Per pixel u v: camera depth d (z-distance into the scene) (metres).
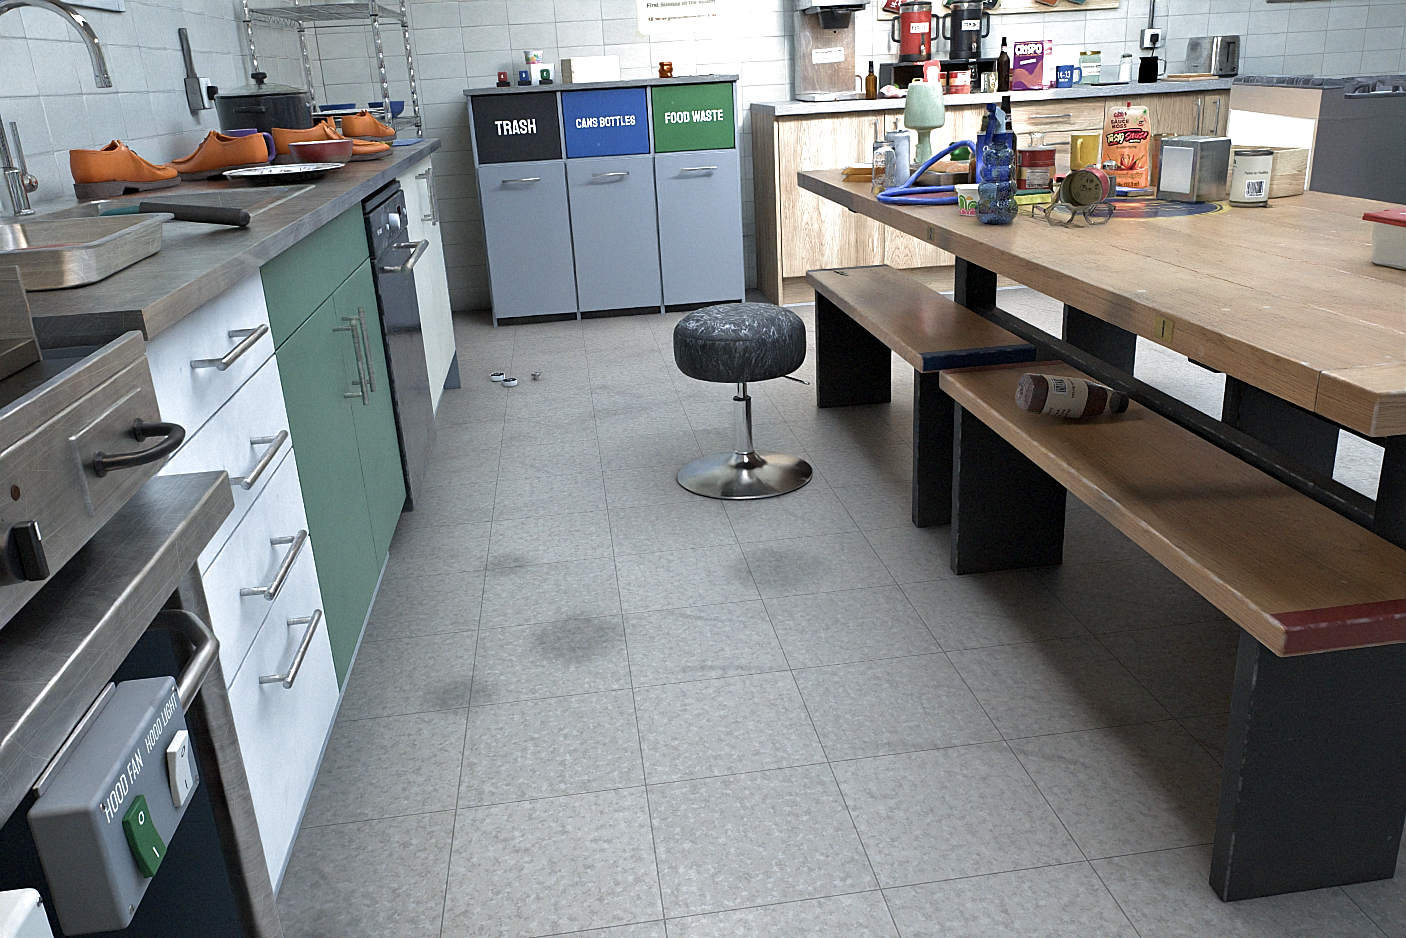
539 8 5.166
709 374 2.867
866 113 4.953
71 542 0.780
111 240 1.174
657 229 5.118
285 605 1.550
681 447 3.386
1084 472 1.773
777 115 4.905
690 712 1.990
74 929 0.655
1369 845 1.482
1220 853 1.478
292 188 2.176
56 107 2.338
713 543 2.691
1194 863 1.557
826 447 3.316
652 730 1.942
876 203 2.738
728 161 5.041
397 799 1.792
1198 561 1.449
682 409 3.763
